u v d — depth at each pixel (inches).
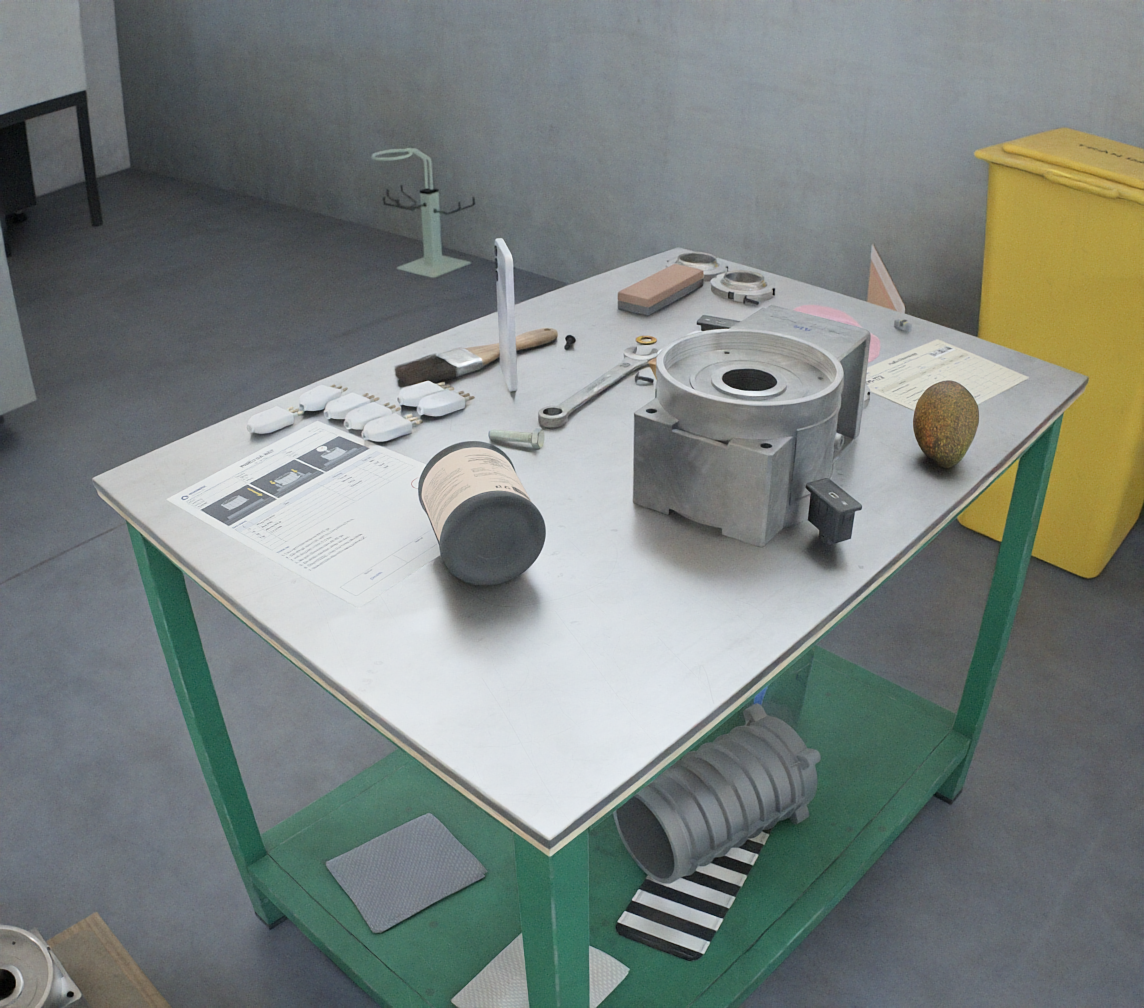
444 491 35.27
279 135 184.90
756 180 119.99
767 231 122.10
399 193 167.13
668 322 55.50
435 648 33.04
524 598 35.23
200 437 45.36
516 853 29.79
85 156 181.90
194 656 47.29
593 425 45.60
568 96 134.11
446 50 145.87
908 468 42.32
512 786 28.02
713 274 60.82
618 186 135.07
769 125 115.33
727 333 41.34
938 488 40.96
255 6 174.26
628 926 51.57
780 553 37.27
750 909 52.35
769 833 56.77
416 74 152.48
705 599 35.07
